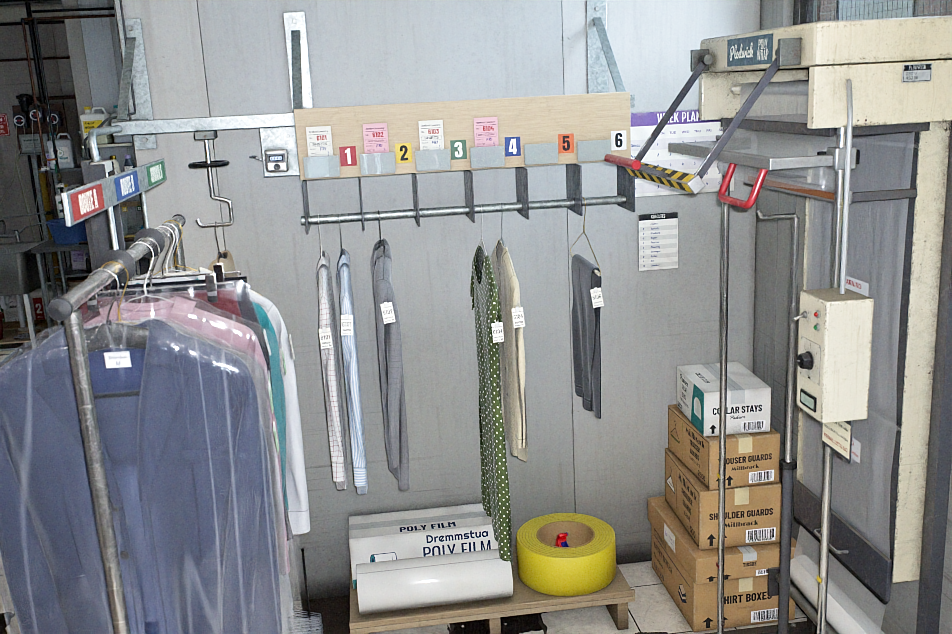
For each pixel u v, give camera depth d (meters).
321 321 2.802
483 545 3.431
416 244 3.358
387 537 3.374
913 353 2.334
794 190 2.446
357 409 2.859
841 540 2.718
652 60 3.319
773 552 3.226
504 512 3.045
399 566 3.216
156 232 2.100
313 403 3.442
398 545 3.387
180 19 3.084
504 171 3.340
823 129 2.155
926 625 2.478
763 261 3.473
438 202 3.334
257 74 3.155
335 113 2.865
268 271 3.310
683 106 3.372
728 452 3.178
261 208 3.257
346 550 3.593
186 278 2.282
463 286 3.416
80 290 1.537
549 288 3.461
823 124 2.090
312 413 3.451
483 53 3.237
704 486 3.238
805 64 2.105
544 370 3.532
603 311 3.509
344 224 3.308
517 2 3.213
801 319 2.152
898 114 2.108
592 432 3.616
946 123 2.207
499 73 3.259
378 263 2.875
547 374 3.537
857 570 2.640
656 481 3.701
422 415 3.509
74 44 7.288
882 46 2.067
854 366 2.070
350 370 2.833
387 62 3.201
